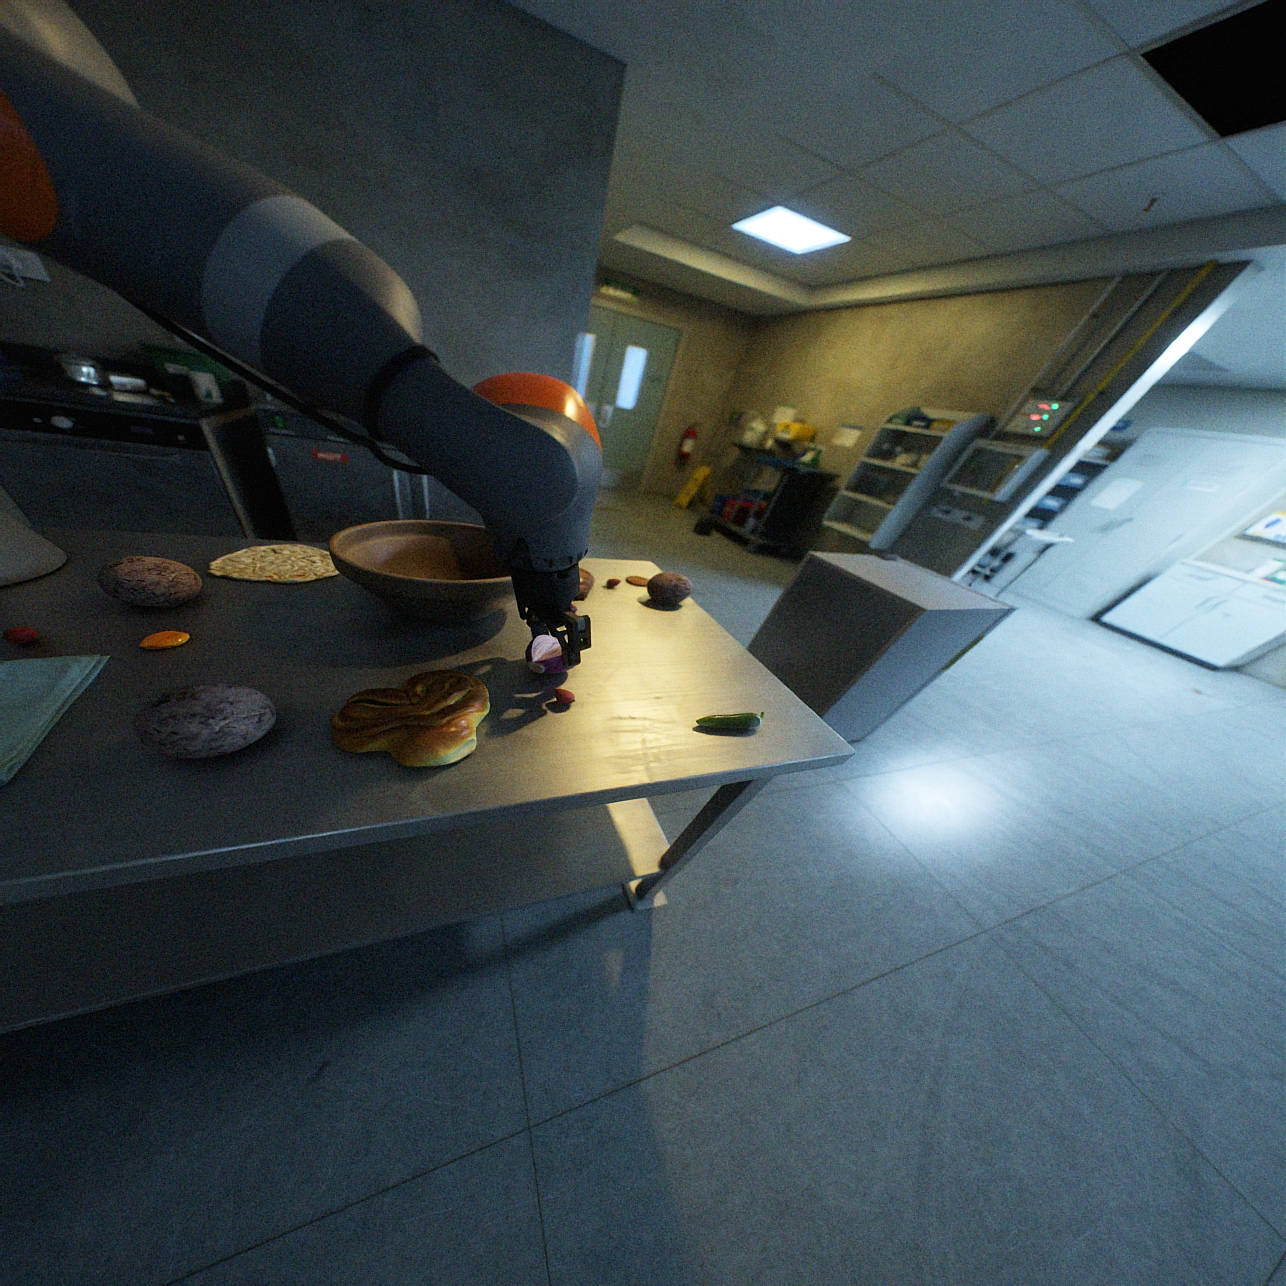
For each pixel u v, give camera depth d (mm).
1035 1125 844
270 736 419
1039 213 2090
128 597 524
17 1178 596
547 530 406
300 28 1287
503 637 652
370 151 1486
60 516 1578
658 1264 630
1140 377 2171
